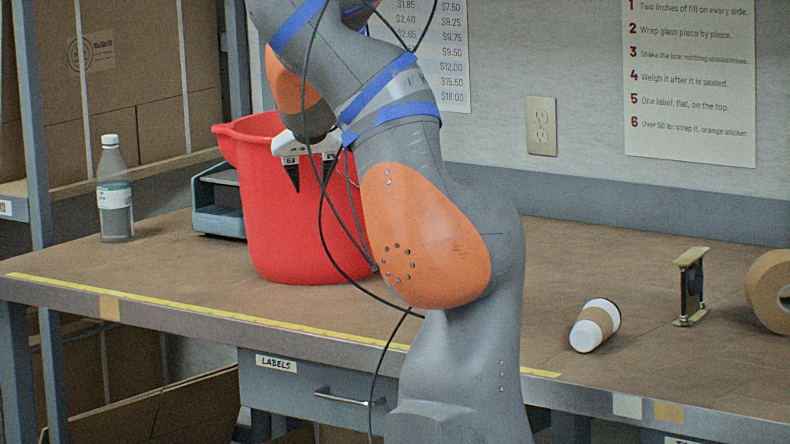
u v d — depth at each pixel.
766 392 3.041
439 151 2.922
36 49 4.104
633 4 3.936
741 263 3.748
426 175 2.880
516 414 2.970
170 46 4.455
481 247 2.876
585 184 4.079
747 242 3.878
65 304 3.801
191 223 4.243
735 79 3.833
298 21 2.935
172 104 4.478
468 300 2.915
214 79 4.569
